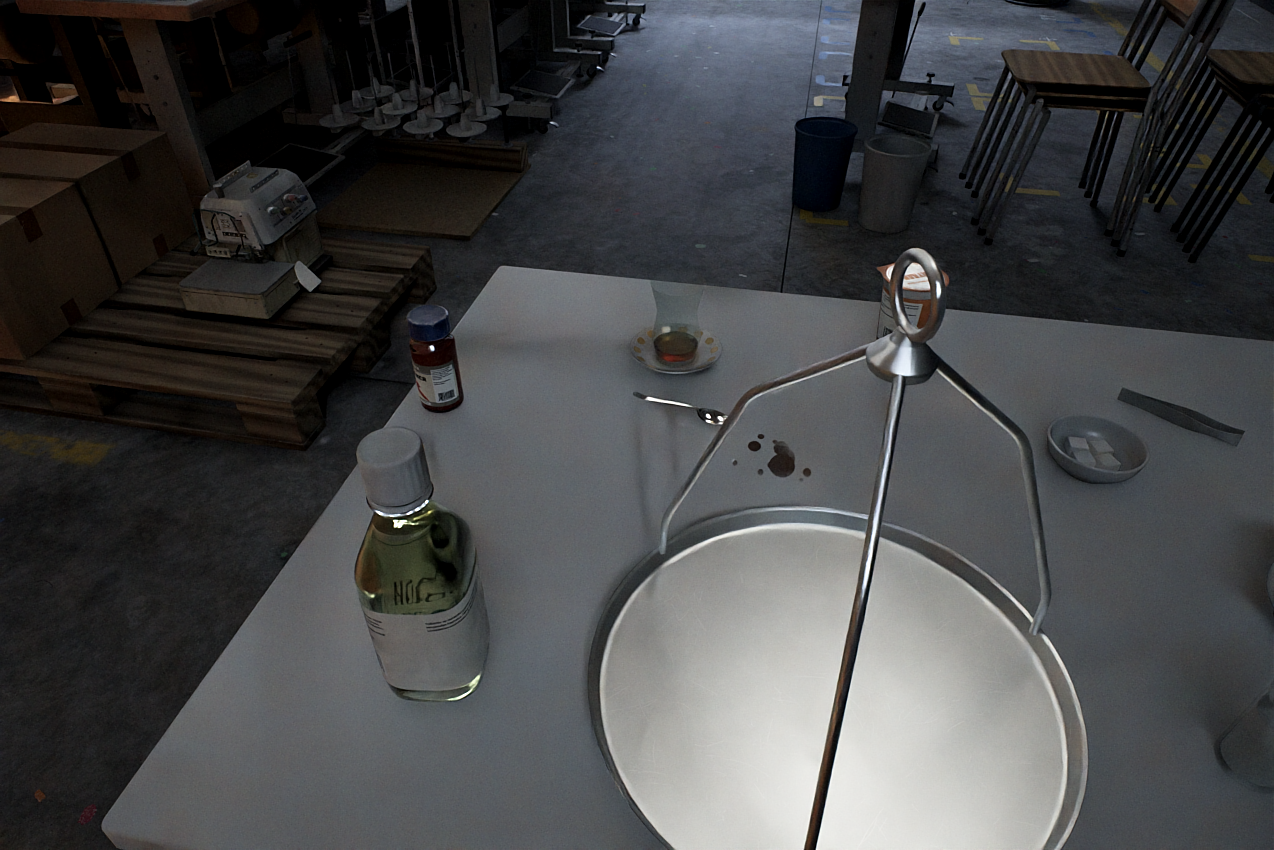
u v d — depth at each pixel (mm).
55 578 1643
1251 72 2466
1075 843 495
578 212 3016
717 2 5795
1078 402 843
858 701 569
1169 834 499
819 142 2851
